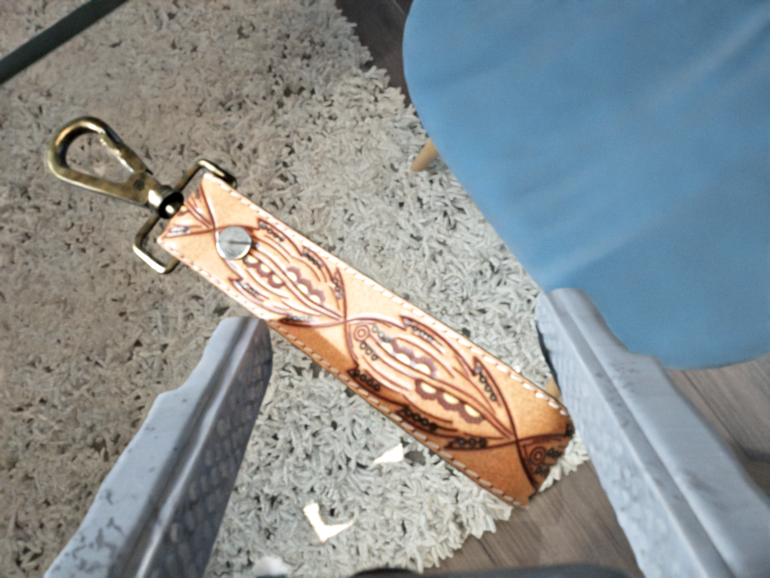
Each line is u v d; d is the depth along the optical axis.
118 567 0.078
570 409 0.125
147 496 0.090
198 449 0.101
